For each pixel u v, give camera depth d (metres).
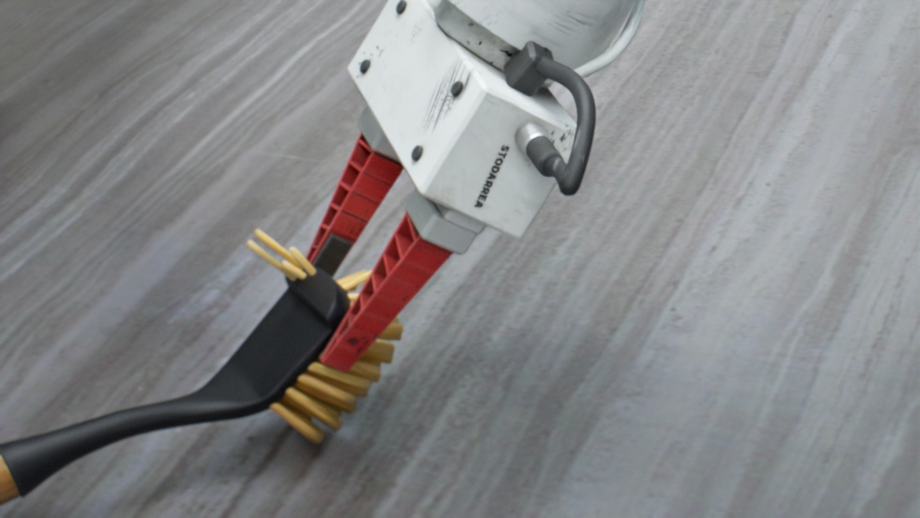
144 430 0.793
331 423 0.823
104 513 0.788
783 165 1.076
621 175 1.068
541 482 0.813
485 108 0.760
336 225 0.850
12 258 0.987
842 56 1.206
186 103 1.160
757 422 0.852
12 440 0.835
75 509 0.789
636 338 0.917
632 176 1.067
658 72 1.190
